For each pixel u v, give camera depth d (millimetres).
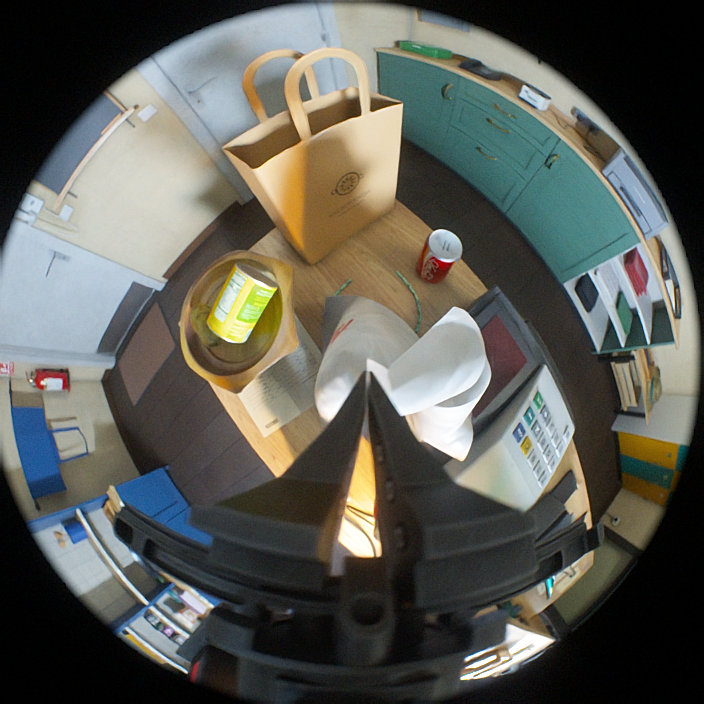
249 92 142
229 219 1389
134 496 873
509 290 1156
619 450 868
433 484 52
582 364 1055
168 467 1332
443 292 463
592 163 264
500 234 1175
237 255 371
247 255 369
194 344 389
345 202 365
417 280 471
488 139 711
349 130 211
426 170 1251
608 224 420
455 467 310
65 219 353
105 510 713
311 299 493
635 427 658
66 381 874
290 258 504
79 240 540
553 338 1102
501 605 317
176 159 705
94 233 614
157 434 1369
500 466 276
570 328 1083
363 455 464
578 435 1026
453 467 314
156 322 1399
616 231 391
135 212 776
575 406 1048
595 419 1004
